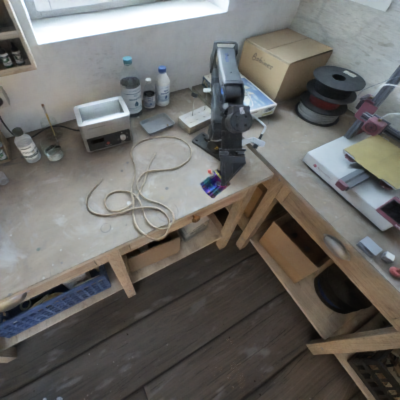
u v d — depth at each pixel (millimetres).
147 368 1129
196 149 990
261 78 1183
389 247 730
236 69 761
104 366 1130
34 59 857
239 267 1439
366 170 821
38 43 840
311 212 874
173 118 1117
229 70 757
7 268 672
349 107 1187
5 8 724
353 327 1124
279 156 971
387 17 945
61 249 710
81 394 1066
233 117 627
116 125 911
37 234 739
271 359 1158
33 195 832
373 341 817
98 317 1259
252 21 1183
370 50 1031
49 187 855
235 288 1363
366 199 771
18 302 693
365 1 983
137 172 906
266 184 1058
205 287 1363
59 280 769
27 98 944
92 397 1061
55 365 1130
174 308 1292
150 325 1240
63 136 1028
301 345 1195
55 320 1108
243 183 881
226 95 696
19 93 917
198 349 1182
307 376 1119
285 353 1173
